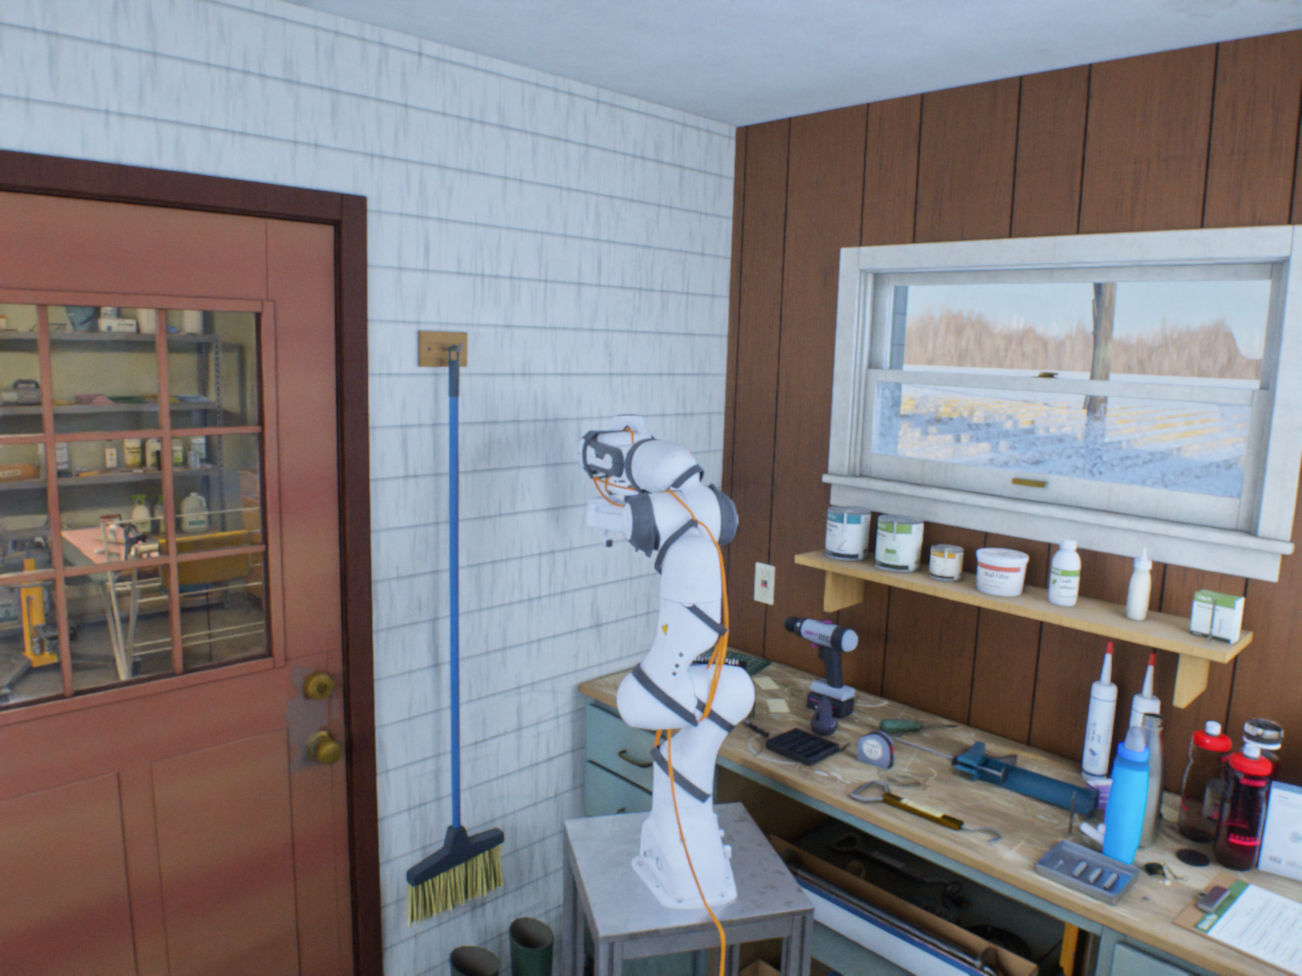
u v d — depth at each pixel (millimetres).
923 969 1881
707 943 1550
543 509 2306
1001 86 2047
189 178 1616
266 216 1737
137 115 1555
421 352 1990
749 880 1668
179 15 1578
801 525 2566
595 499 2179
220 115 1651
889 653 2391
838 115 2365
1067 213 1968
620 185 2344
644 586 2597
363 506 1943
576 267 2280
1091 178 1924
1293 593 1716
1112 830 1597
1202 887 1540
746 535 2716
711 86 2212
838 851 2372
